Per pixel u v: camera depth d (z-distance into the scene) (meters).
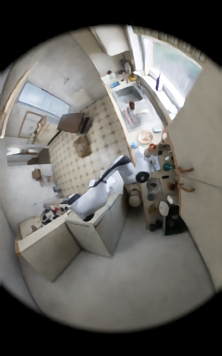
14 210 1.219
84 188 2.485
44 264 0.341
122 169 0.396
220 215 0.084
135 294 0.205
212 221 0.112
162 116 0.707
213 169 0.115
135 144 0.844
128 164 0.390
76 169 2.473
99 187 0.372
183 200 0.344
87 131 2.093
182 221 0.713
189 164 0.240
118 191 1.072
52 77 0.530
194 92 0.063
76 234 0.799
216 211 0.102
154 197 0.884
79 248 0.848
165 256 0.491
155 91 0.530
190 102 0.099
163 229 0.893
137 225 1.208
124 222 1.409
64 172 2.738
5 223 0.674
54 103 1.551
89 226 0.644
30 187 1.981
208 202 0.143
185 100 0.111
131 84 0.695
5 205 0.964
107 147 1.973
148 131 0.804
